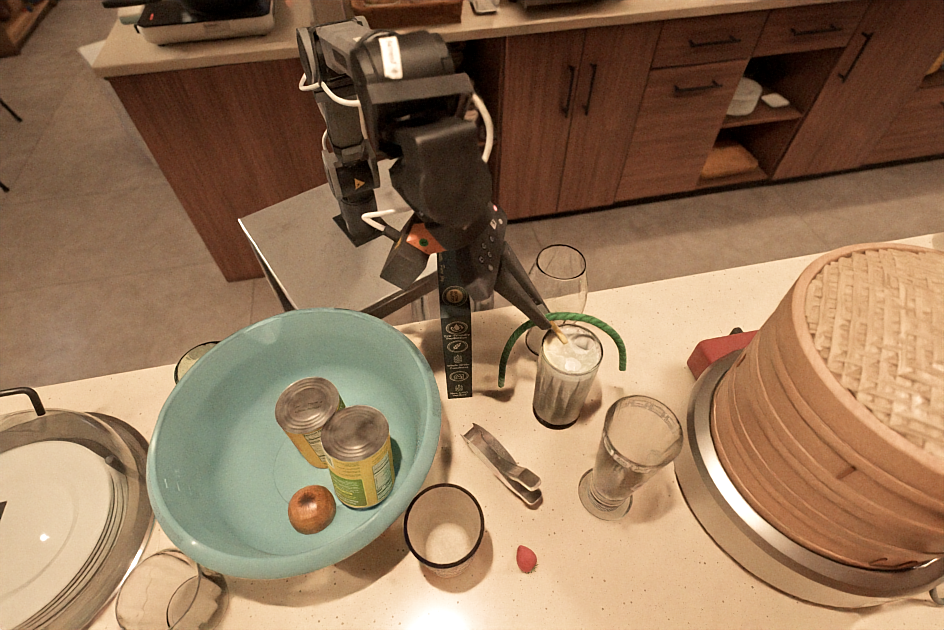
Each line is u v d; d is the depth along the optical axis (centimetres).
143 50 139.7
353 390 70.8
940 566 49.1
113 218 228.3
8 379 175.7
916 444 36.3
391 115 39.9
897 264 46.5
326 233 97.5
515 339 59.5
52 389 72.5
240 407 65.6
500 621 54.2
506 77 162.5
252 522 59.6
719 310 80.5
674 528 59.9
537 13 152.9
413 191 37.9
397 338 61.2
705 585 56.1
